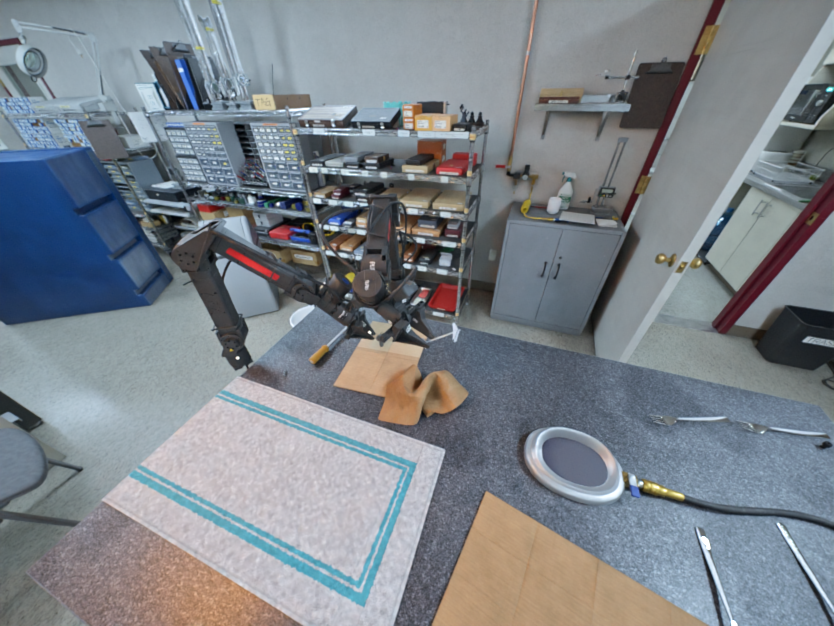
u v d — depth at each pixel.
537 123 1.989
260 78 2.461
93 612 0.453
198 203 2.969
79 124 2.580
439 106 1.761
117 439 1.705
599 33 1.645
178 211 3.027
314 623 0.440
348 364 0.862
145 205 3.192
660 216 1.633
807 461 0.624
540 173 2.159
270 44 2.277
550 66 1.797
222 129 2.258
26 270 2.365
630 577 0.480
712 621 0.438
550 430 0.648
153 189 2.983
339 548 0.513
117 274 2.556
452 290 2.622
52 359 2.235
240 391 0.788
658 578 0.478
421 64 2.018
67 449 1.659
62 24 2.813
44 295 2.510
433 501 0.574
